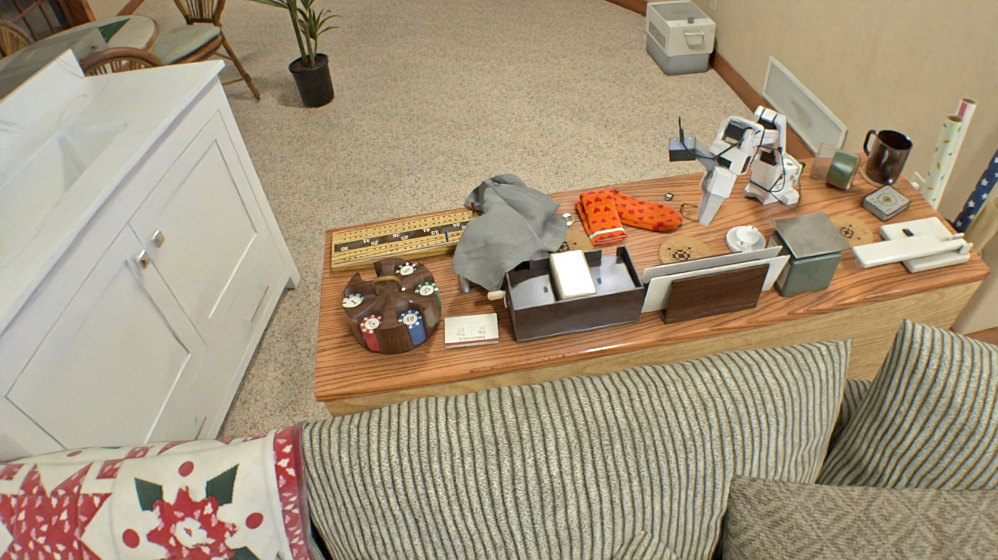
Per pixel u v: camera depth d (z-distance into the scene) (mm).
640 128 2651
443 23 3674
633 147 2552
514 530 670
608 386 734
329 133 2855
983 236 1286
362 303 969
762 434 679
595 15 3582
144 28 2244
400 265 1039
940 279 987
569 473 669
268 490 670
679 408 691
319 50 3583
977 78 1371
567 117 2758
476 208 1188
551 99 2885
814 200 1164
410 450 689
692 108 2743
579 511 670
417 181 2509
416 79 3157
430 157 2623
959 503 616
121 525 632
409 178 2529
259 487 665
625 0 3595
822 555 636
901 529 618
